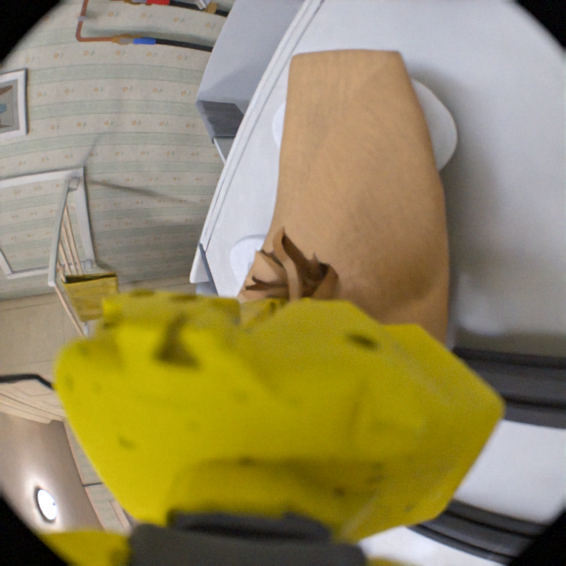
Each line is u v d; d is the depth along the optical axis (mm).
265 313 92
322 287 102
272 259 121
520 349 70
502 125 62
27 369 816
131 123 680
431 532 76
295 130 108
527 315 67
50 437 1587
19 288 915
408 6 70
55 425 1851
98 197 853
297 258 123
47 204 714
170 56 541
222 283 292
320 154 79
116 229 1048
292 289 105
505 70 52
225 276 282
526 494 53
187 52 555
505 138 63
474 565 58
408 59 85
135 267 1342
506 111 59
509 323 74
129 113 644
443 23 62
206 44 556
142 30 416
